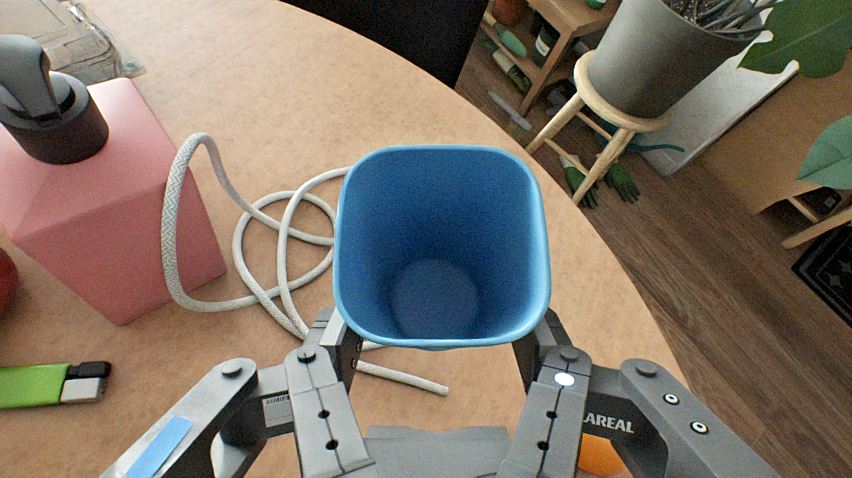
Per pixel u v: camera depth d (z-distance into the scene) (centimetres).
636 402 10.6
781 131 145.5
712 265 145.9
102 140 20.3
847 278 158.2
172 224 21.1
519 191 14.6
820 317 145.9
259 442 11.7
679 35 88.8
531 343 13.0
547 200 43.6
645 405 10.3
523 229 14.7
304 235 34.6
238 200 31.6
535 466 7.9
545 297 12.3
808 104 137.0
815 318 145.1
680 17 86.7
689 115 146.9
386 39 71.7
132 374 27.7
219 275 31.7
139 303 27.9
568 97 171.9
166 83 39.6
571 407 9.3
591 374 11.9
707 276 142.9
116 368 27.6
